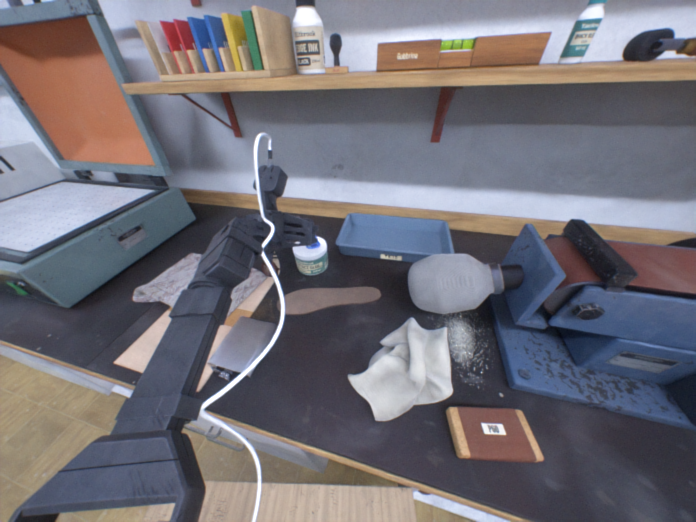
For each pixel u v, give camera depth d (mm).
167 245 751
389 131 645
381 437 346
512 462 319
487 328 478
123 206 661
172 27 480
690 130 496
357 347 457
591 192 618
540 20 450
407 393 371
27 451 1055
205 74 493
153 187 756
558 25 448
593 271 304
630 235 631
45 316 547
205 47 480
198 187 967
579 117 527
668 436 334
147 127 662
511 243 690
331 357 443
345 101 625
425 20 489
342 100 625
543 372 387
